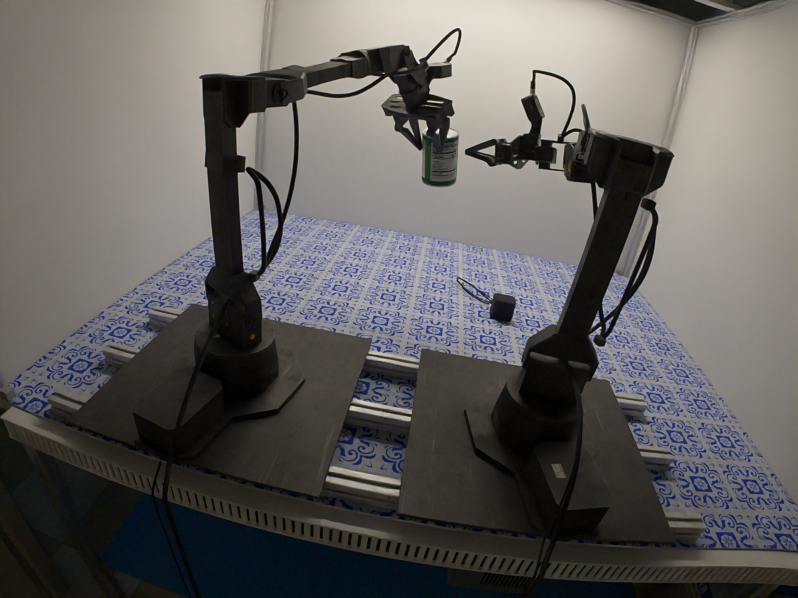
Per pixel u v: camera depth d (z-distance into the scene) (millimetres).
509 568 523
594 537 496
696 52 1147
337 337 836
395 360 815
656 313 1261
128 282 923
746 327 841
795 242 716
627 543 528
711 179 1051
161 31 820
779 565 491
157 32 808
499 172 1439
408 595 948
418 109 782
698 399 867
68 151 660
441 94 1353
